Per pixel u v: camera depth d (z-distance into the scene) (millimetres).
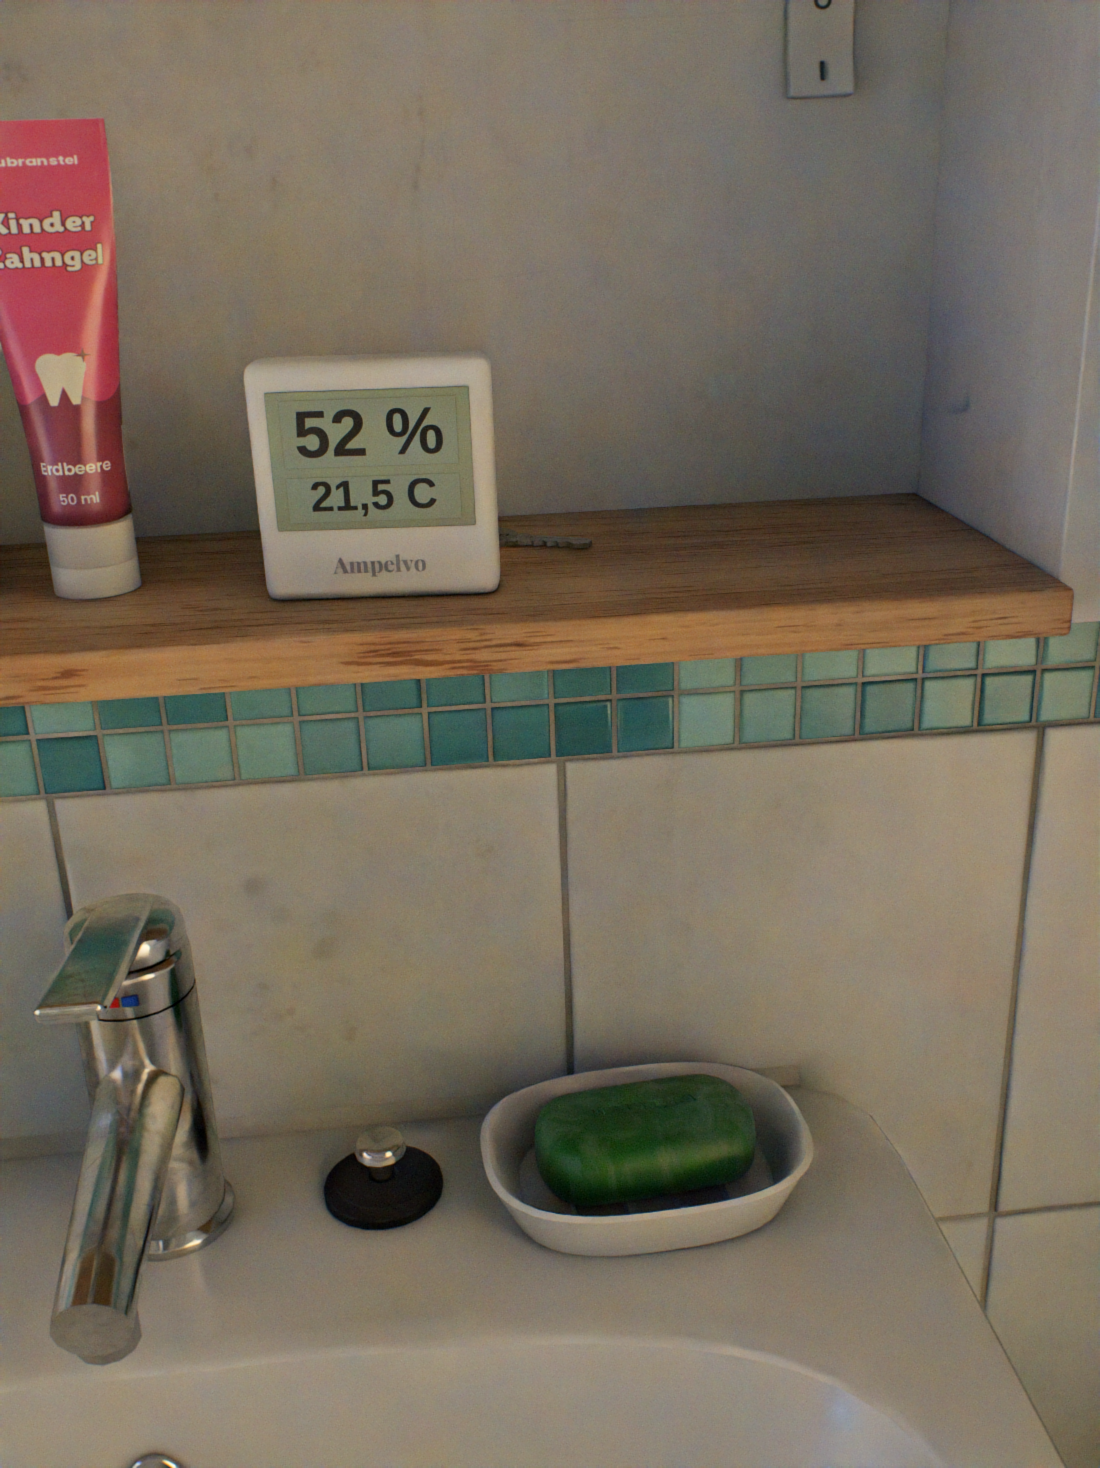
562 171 484
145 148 468
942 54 484
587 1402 515
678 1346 505
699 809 591
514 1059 625
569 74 474
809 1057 642
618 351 508
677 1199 559
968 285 479
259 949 592
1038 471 436
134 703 548
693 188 491
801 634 412
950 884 617
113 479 432
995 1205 687
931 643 418
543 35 468
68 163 407
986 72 453
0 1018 591
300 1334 512
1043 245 422
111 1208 462
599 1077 609
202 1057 542
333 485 414
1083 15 389
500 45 468
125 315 486
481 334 501
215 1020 602
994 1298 707
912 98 488
